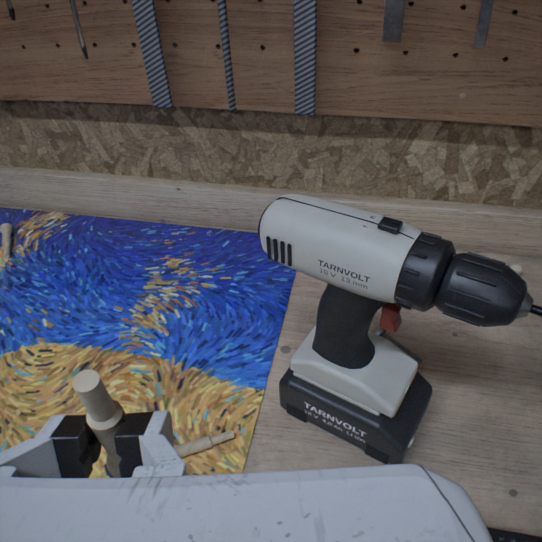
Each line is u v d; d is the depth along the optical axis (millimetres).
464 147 582
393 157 610
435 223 645
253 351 544
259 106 570
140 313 595
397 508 104
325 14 486
